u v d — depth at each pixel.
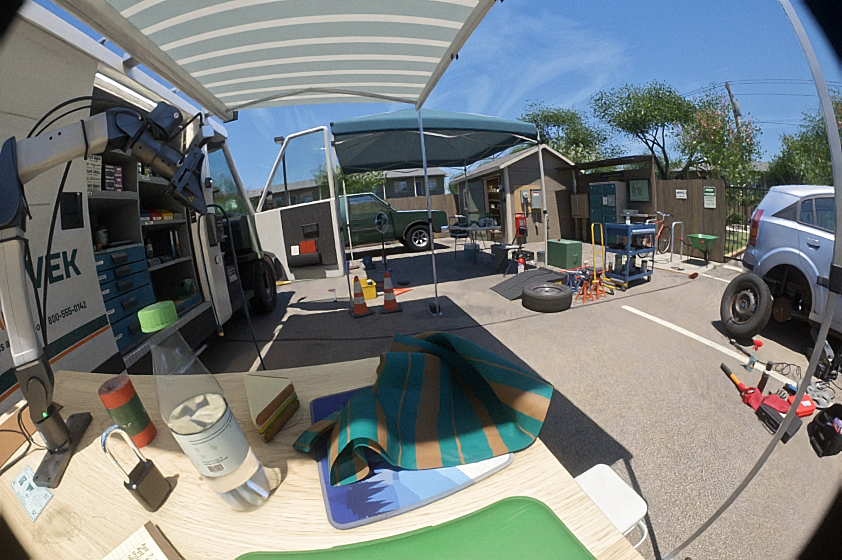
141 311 0.130
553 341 2.043
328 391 0.375
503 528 0.104
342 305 3.581
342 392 0.365
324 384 0.394
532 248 6.706
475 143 5.119
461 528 0.109
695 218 3.814
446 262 5.860
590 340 1.934
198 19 0.691
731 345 1.170
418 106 2.394
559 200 7.698
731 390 0.807
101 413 0.220
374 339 2.487
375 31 1.215
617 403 1.179
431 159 6.147
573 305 2.713
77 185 0.522
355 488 0.203
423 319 2.864
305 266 3.190
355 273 5.634
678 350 1.428
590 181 6.904
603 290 2.797
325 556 0.091
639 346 1.657
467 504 0.181
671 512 0.437
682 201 4.082
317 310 3.454
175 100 1.314
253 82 1.610
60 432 0.103
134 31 0.483
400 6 0.987
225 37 0.944
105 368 0.647
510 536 0.097
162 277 1.785
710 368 1.085
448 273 4.830
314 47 1.301
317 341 2.517
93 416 0.204
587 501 0.150
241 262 2.971
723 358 1.097
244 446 0.178
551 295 2.594
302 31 1.100
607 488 0.488
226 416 0.168
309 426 0.298
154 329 0.130
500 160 8.399
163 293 1.812
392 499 0.190
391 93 2.205
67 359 0.425
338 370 0.434
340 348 2.347
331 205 3.005
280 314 3.394
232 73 1.387
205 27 0.782
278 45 1.190
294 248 3.139
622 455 0.836
